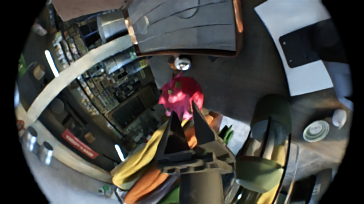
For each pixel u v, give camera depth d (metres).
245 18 0.142
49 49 0.998
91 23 1.527
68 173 0.573
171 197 0.227
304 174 0.603
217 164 0.083
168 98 0.179
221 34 0.170
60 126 1.065
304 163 0.615
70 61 2.033
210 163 0.084
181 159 0.094
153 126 5.224
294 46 0.091
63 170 0.506
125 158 1.909
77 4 0.082
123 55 1.233
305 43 0.068
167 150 0.120
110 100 4.013
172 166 0.094
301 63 0.095
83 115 2.769
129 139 5.416
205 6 0.145
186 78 0.202
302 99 0.132
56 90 0.555
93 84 3.190
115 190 0.380
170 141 0.131
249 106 0.276
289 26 0.080
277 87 0.179
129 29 0.345
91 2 0.120
